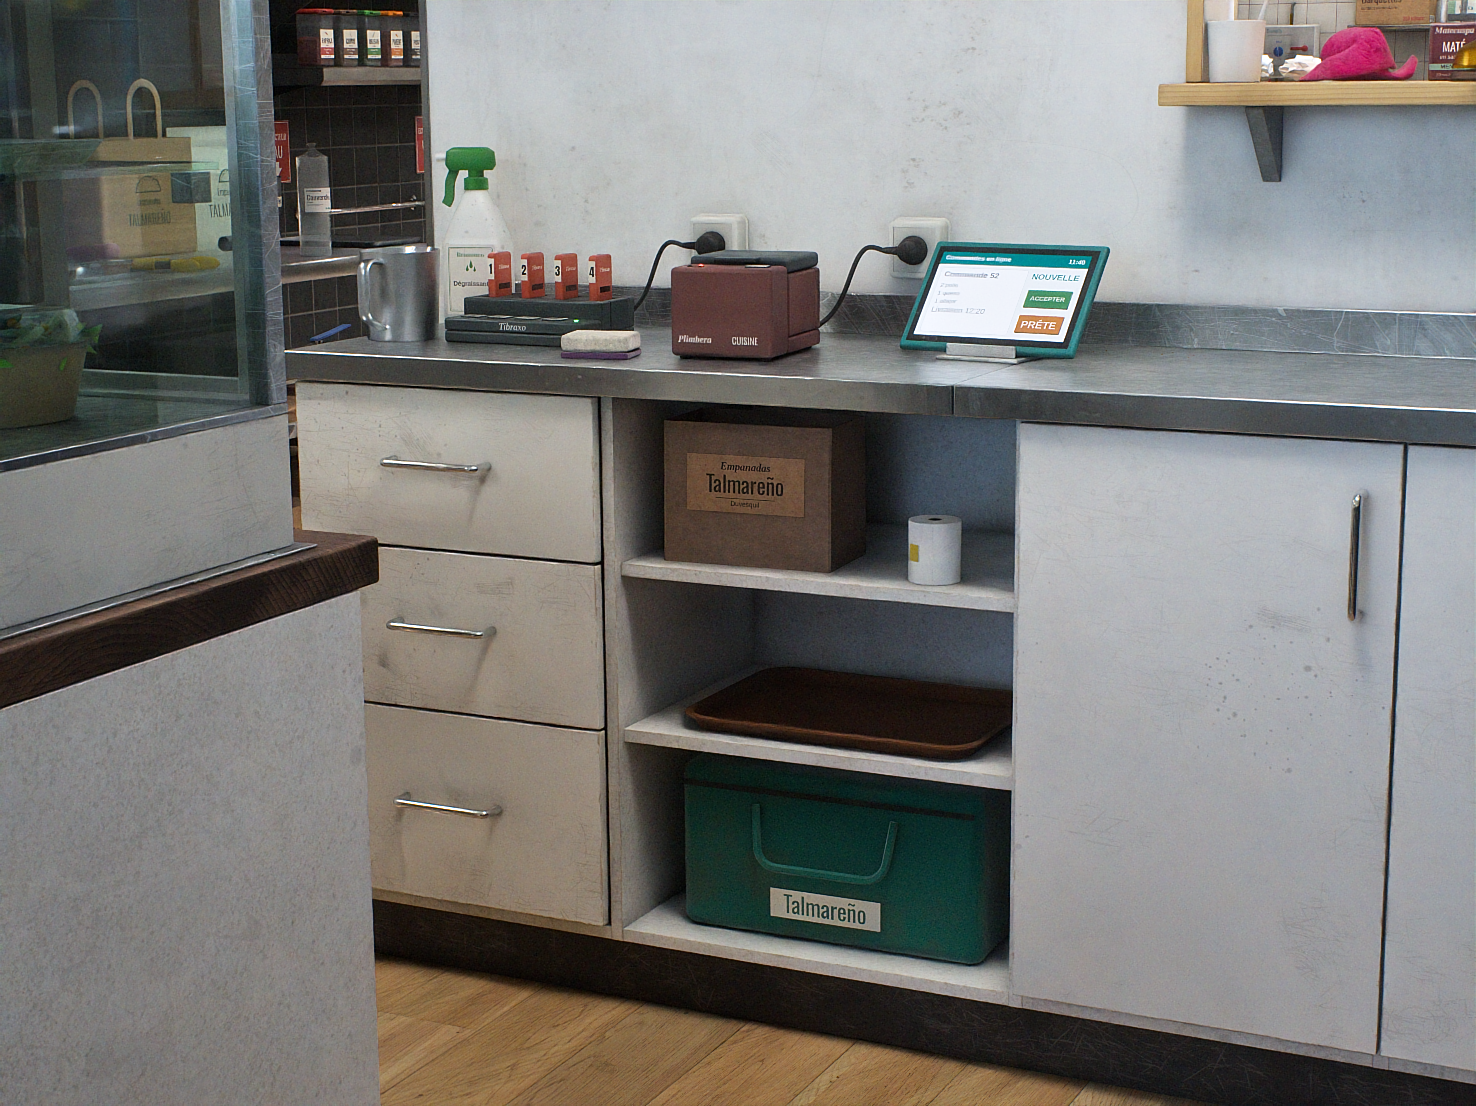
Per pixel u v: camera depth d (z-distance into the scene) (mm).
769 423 3273
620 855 3276
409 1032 3246
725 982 3284
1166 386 2863
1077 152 3297
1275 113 3126
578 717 3243
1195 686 2850
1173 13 3205
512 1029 3254
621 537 3205
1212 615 2825
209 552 1820
